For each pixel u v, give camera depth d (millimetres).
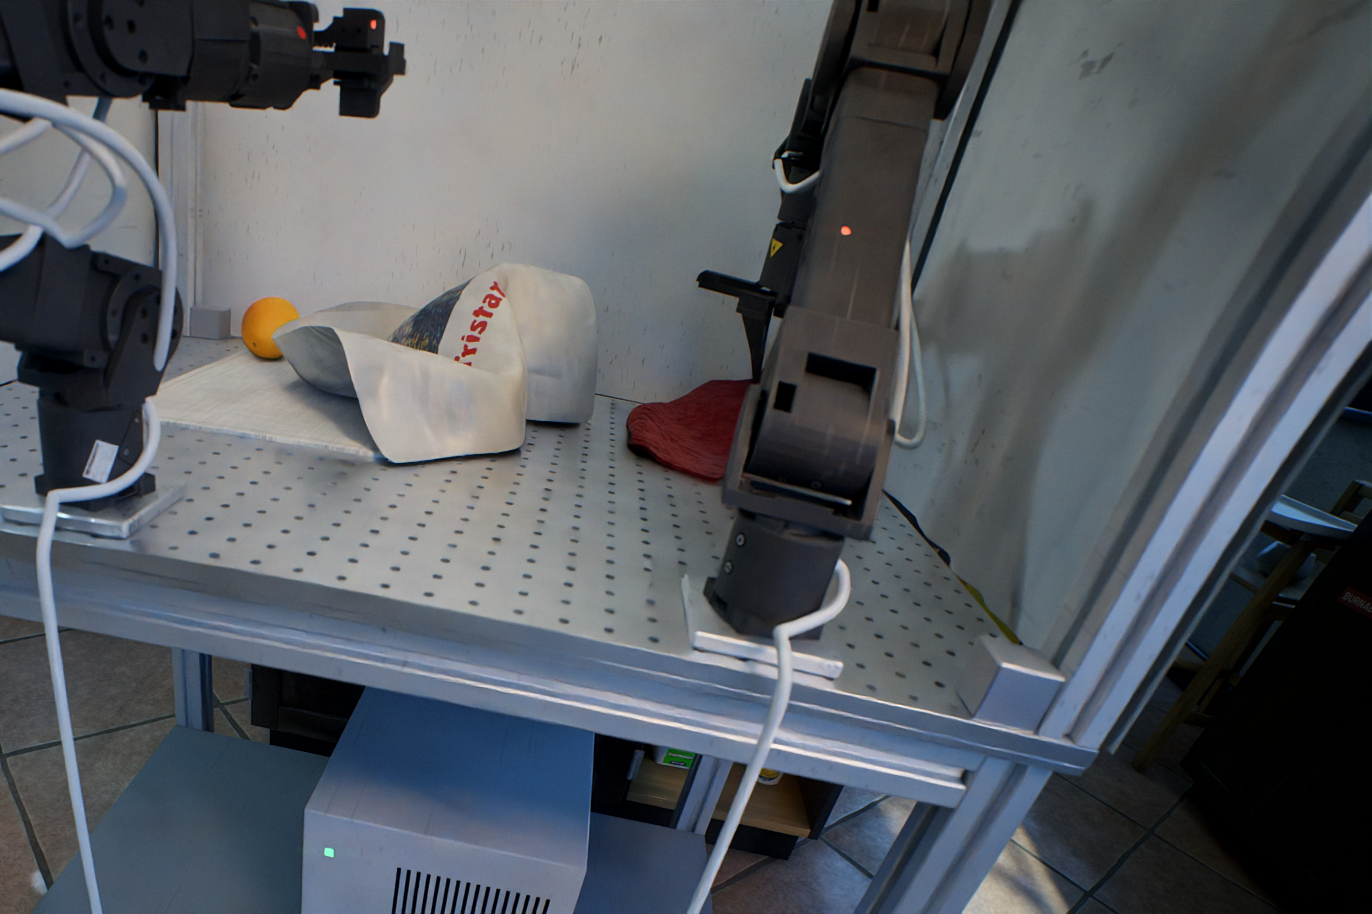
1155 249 457
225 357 891
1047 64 613
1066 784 2020
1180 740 2348
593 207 882
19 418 647
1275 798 1732
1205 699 2467
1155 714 2475
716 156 830
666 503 668
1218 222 413
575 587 502
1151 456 375
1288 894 1719
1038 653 441
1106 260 499
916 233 801
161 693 1786
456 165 882
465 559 513
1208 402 343
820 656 451
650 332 946
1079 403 514
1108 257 497
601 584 511
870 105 425
